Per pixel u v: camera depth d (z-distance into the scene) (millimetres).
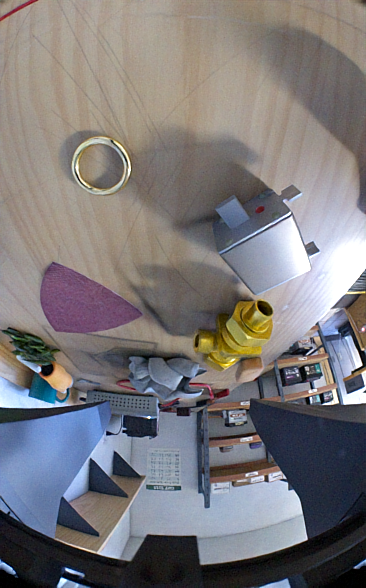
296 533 566
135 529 899
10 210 103
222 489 1037
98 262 146
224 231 107
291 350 1999
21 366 388
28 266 147
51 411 53
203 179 98
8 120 58
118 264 148
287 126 71
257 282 118
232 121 73
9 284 166
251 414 85
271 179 95
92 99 62
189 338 247
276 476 1069
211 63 51
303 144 77
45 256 139
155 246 135
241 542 675
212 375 401
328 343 2407
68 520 229
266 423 68
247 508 1080
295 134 74
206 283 165
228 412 1579
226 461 1494
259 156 86
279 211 86
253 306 157
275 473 1092
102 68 50
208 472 1115
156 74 56
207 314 202
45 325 234
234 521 978
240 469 1340
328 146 74
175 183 100
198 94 64
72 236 126
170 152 87
